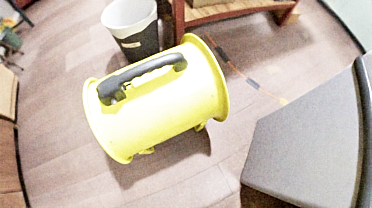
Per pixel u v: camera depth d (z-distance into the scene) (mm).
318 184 226
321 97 321
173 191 652
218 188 659
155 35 722
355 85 203
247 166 647
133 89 400
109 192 633
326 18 1242
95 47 936
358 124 177
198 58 438
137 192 643
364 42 956
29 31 1068
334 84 277
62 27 1039
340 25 1217
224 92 438
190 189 657
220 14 700
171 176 677
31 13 1213
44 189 594
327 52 1012
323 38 1079
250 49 949
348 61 1007
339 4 1053
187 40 517
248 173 603
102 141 366
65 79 847
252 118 783
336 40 1102
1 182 387
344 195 149
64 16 1101
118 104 388
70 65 885
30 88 821
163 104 411
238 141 740
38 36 1022
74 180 638
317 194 215
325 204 181
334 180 189
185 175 680
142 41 668
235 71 881
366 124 153
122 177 665
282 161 406
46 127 729
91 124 352
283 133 467
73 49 937
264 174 475
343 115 225
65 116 759
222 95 450
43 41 989
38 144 687
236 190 654
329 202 174
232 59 912
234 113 791
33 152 665
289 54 958
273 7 786
